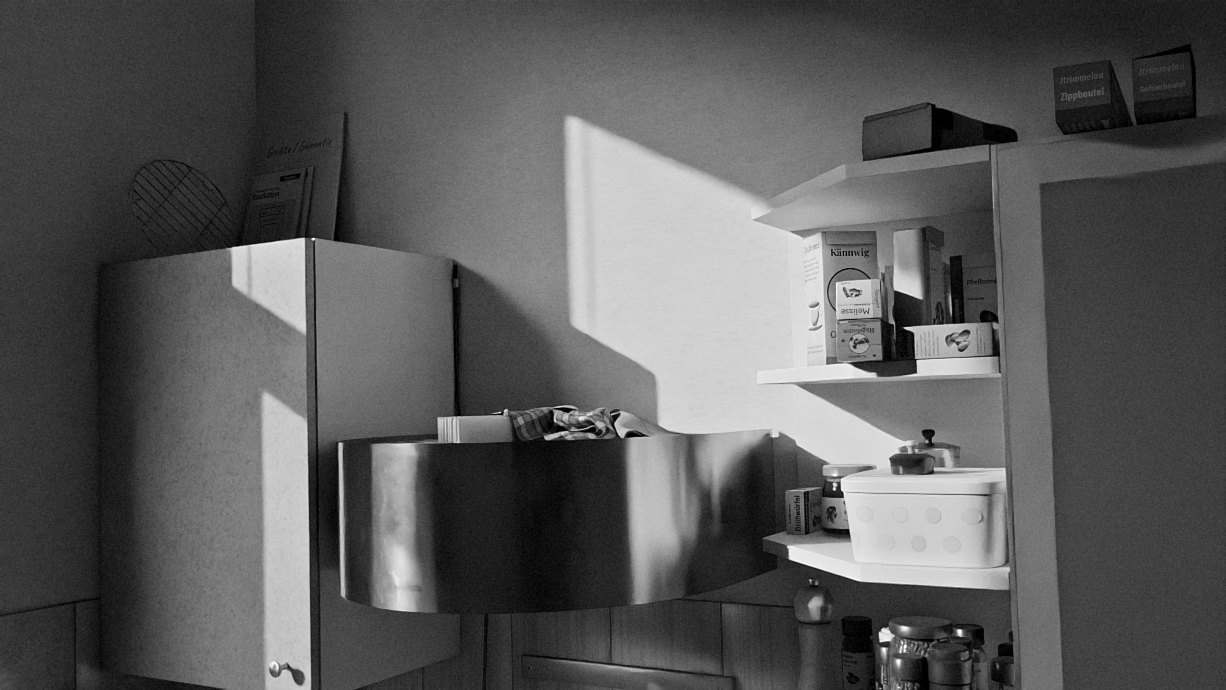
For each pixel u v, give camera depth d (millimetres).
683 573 1479
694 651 1767
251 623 1758
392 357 1880
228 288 1808
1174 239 1118
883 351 1243
